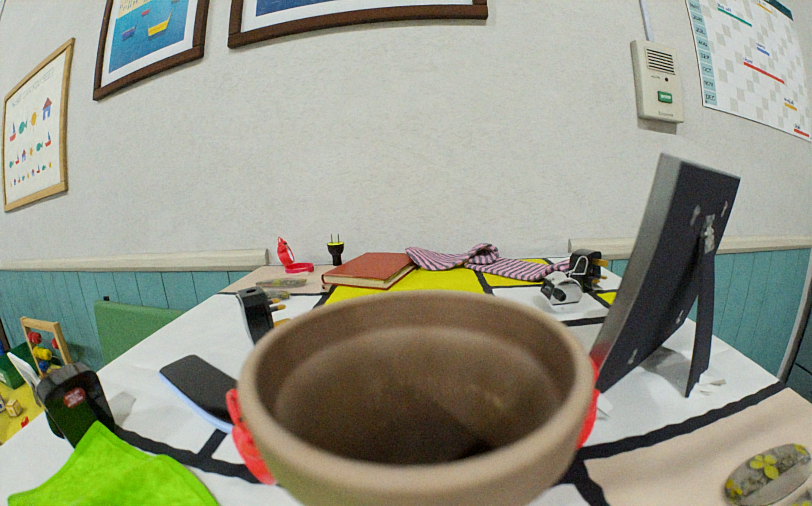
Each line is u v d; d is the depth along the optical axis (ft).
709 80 1.737
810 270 2.049
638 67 1.726
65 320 2.440
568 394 0.264
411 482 0.167
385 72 1.891
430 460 0.495
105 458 0.398
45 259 2.263
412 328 0.515
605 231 2.071
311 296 1.444
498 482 0.171
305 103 1.945
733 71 1.685
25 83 1.779
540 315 0.396
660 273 0.498
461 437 0.482
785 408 0.395
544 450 0.184
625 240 2.037
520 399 0.394
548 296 1.134
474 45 1.831
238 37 1.773
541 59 1.831
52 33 1.681
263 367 0.321
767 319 2.170
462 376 0.486
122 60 1.811
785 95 1.649
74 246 2.241
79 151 2.021
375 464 0.467
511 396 0.414
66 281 2.316
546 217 2.066
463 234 2.109
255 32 1.767
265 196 2.089
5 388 1.677
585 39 1.774
